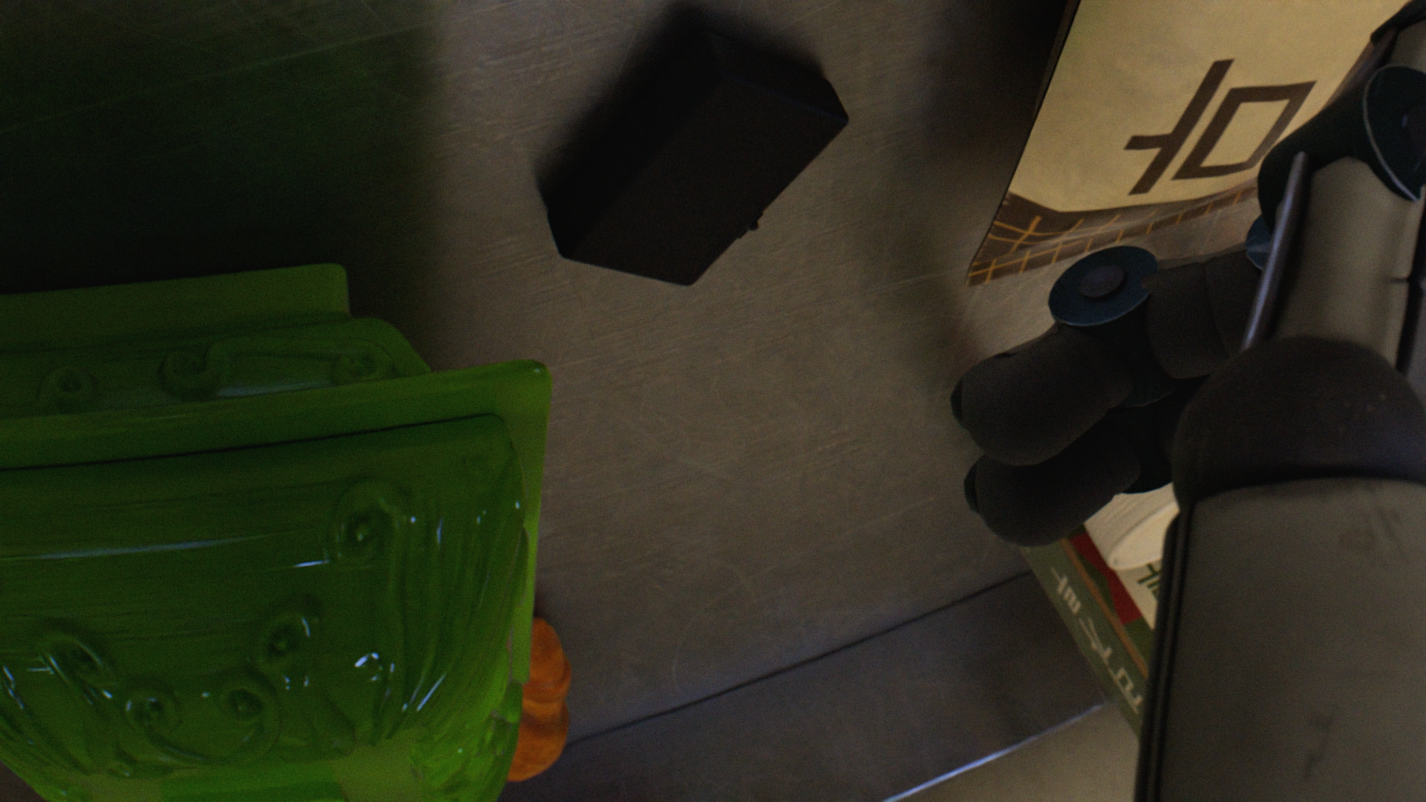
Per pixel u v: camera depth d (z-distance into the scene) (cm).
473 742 19.3
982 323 38.1
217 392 17.6
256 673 14.9
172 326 19.2
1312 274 11.5
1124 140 27.1
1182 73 25.7
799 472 39.2
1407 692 8.0
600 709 46.9
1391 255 11.6
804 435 37.5
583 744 48.5
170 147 18.0
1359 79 13.7
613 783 47.5
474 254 24.4
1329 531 9.0
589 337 28.4
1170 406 16.1
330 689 15.8
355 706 16.1
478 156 22.6
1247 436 9.9
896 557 49.3
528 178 23.8
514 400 19.6
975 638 56.8
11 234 16.5
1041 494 15.4
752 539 41.2
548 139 23.4
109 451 14.7
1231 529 9.3
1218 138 28.1
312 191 20.7
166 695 13.6
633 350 29.7
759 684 52.9
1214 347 14.9
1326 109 13.0
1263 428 9.8
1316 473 9.6
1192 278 15.0
